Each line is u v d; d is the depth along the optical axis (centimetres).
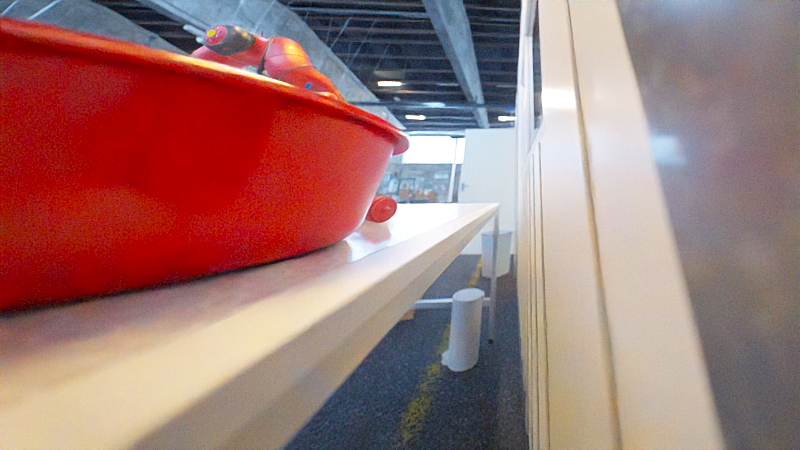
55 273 10.6
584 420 19.3
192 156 13.8
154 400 6.0
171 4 676.3
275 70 66.3
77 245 11.0
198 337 8.7
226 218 14.7
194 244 13.6
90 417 5.6
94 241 11.3
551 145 38.2
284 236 17.4
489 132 397.9
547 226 40.8
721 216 5.9
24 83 10.7
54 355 7.7
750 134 5.2
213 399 6.6
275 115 16.9
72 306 11.2
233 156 15.1
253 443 8.4
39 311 10.7
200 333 9.0
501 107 1368.6
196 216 13.8
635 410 11.6
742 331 5.3
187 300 11.8
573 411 22.5
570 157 23.5
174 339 8.6
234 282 14.2
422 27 1168.3
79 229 11.1
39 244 10.4
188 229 13.5
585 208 18.5
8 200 10.1
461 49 1033.8
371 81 1514.6
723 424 5.7
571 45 24.9
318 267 17.1
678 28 7.6
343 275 15.5
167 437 5.7
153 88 13.0
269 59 66.9
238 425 7.2
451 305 134.3
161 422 5.6
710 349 6.2
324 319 10.5
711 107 6.3
